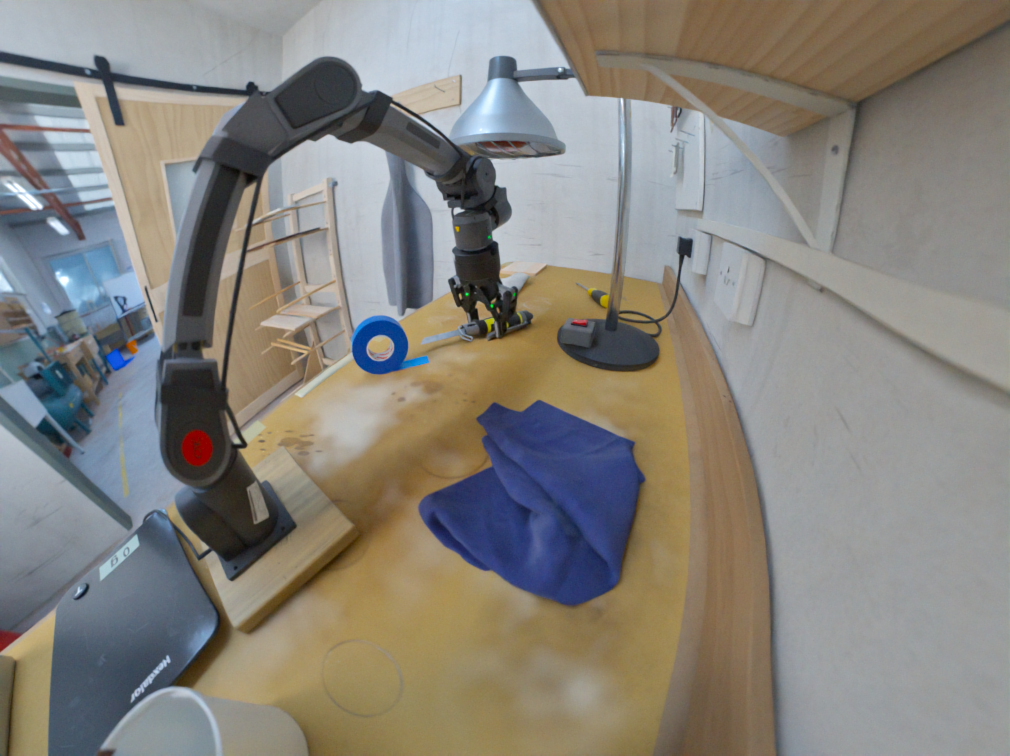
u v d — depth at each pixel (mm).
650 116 689
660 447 332
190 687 68
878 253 69
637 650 149
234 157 101
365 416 381
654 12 58
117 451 1052
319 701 99
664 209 873
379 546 231
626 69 127
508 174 1009
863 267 74
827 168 91
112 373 2289
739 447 228
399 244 1188
